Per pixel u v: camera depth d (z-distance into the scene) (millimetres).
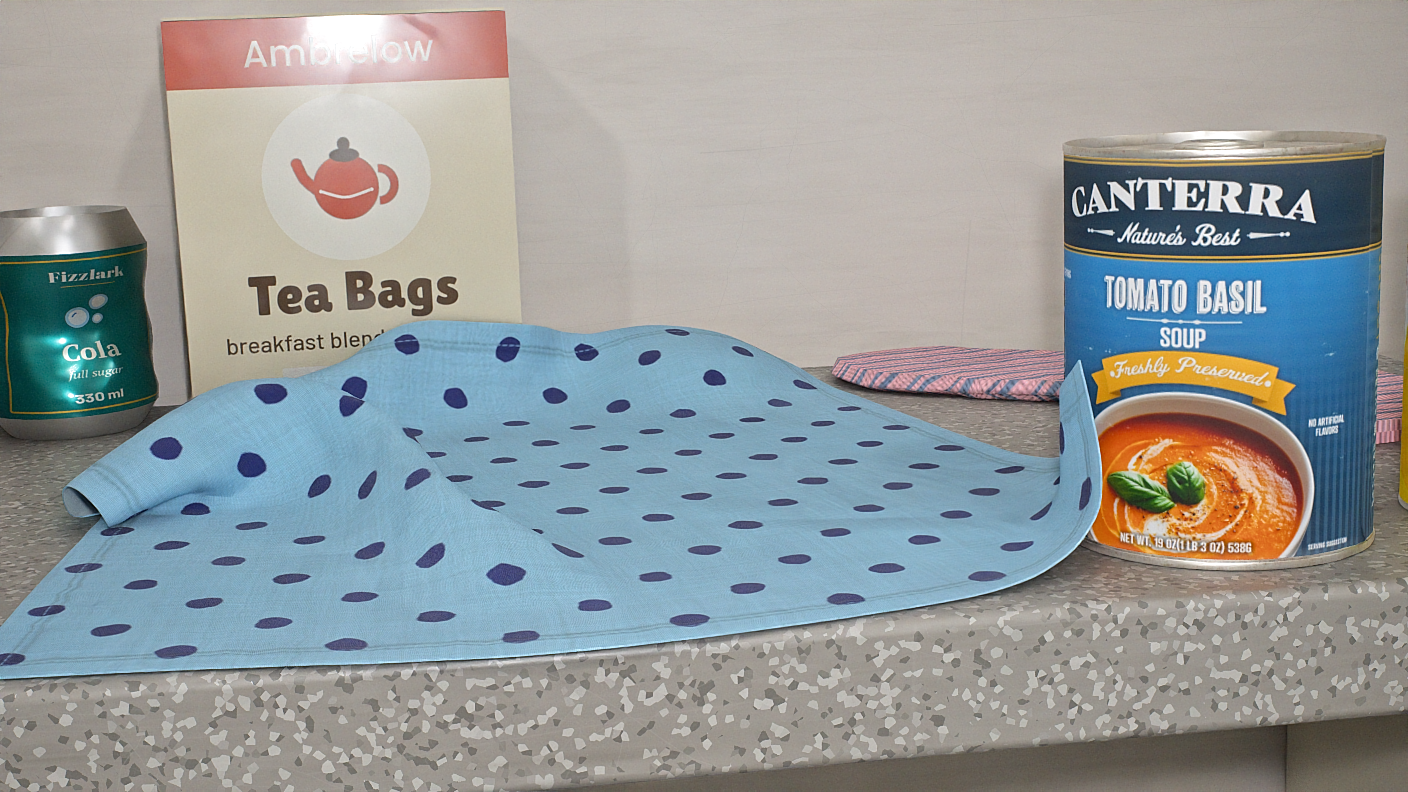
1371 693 495
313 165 727
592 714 465
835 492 604
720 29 818
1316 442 502
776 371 780
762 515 578
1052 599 486
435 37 728
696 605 488
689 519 577
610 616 481
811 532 556
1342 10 857
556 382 763
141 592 519
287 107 721
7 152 784
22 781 448
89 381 734
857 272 846
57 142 787
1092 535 530
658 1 812
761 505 591
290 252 731
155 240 799
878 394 773
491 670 460
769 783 883
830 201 838
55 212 772
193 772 453
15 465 695
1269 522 503
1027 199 851
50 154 787
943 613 478
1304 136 555
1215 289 493
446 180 738
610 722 466
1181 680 487
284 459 617
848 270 845
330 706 455
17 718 445
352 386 719
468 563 513
